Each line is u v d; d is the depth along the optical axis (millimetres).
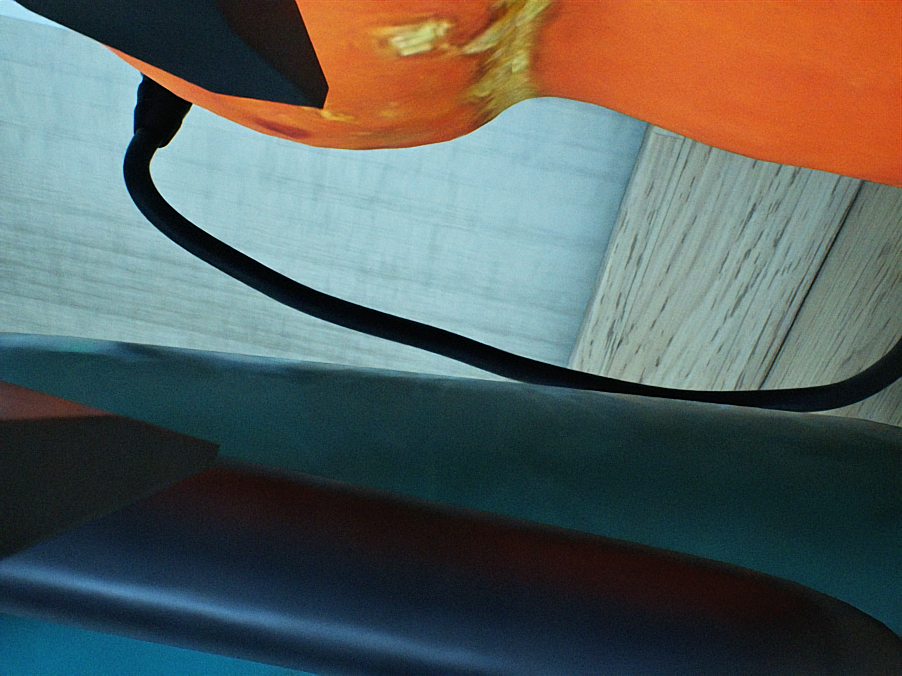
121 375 318
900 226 556
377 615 217
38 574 219
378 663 219
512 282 731
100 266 770
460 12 176
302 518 219
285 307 771
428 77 190
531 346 764
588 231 697
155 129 514
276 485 223
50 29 657
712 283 678
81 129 700
